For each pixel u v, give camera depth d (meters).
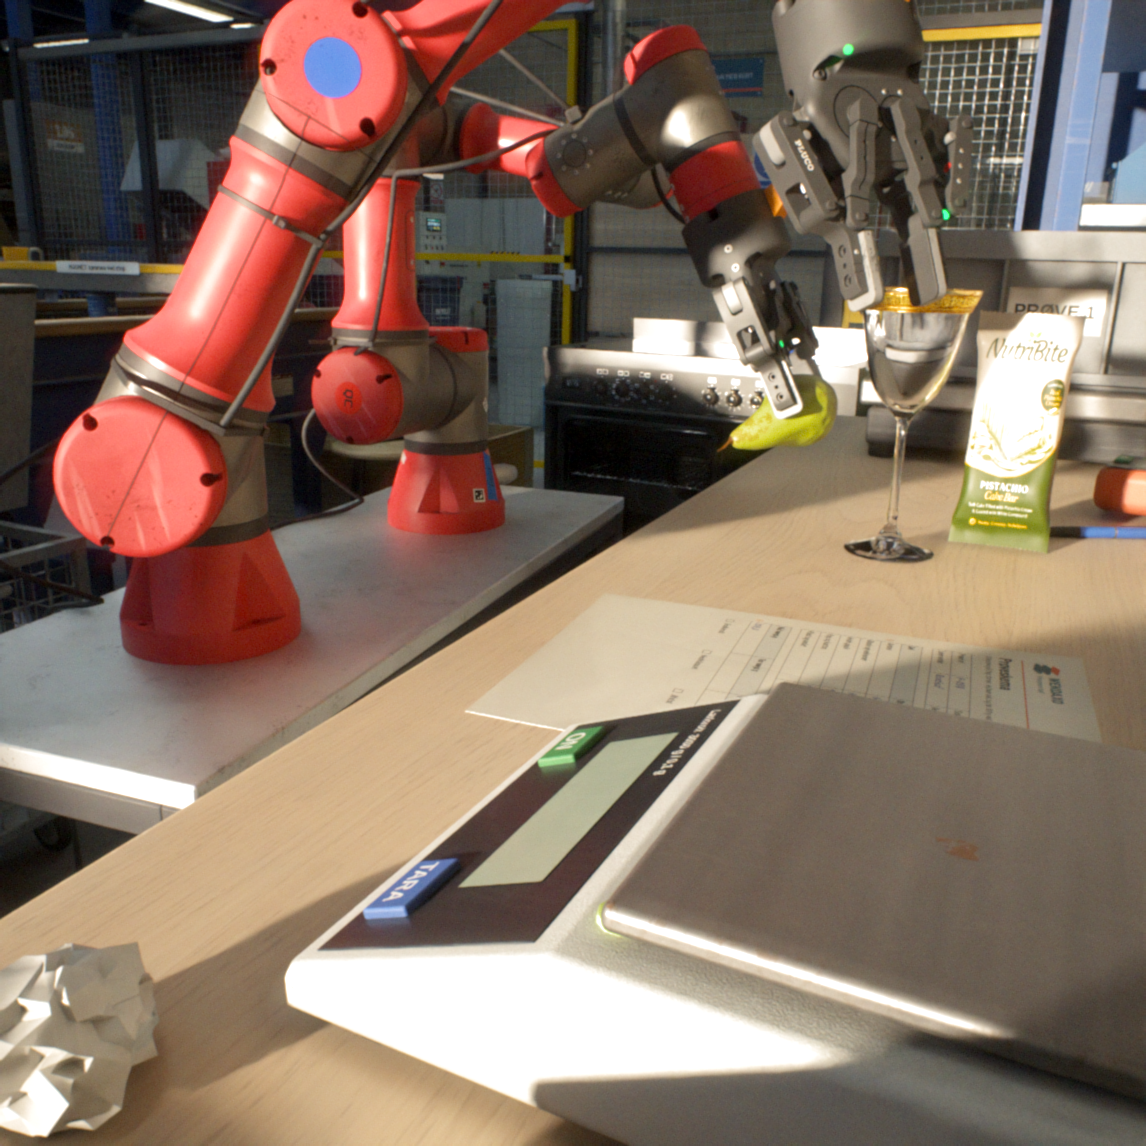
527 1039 0.251
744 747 0.331
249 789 0.430
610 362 2.789
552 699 0.526
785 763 0.321
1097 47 1.400
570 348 2.845
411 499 1.066
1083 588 0.738
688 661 0.579
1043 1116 0.202
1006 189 9.502
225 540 0.711
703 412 2.702
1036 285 1.137
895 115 0.544
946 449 1.210
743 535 0.862
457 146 0.949
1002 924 0.243
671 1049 0.232
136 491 0.562
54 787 0.583
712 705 0.405
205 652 0.707
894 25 0.521
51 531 1.859
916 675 0.569
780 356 0.747
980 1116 0.204
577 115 0.796
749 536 0.859
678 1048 0.231
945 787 0.308
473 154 0.952
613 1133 0.247
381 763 0.455
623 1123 0.244
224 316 0.563
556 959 0.246
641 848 0.292
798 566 0.775
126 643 0.725
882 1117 0.212
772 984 0.238
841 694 0.375
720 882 0.258
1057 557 0.818
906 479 1.115
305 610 0.825
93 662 0.708
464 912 0.285
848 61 0.531
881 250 1.181
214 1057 0.285
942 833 0.283
